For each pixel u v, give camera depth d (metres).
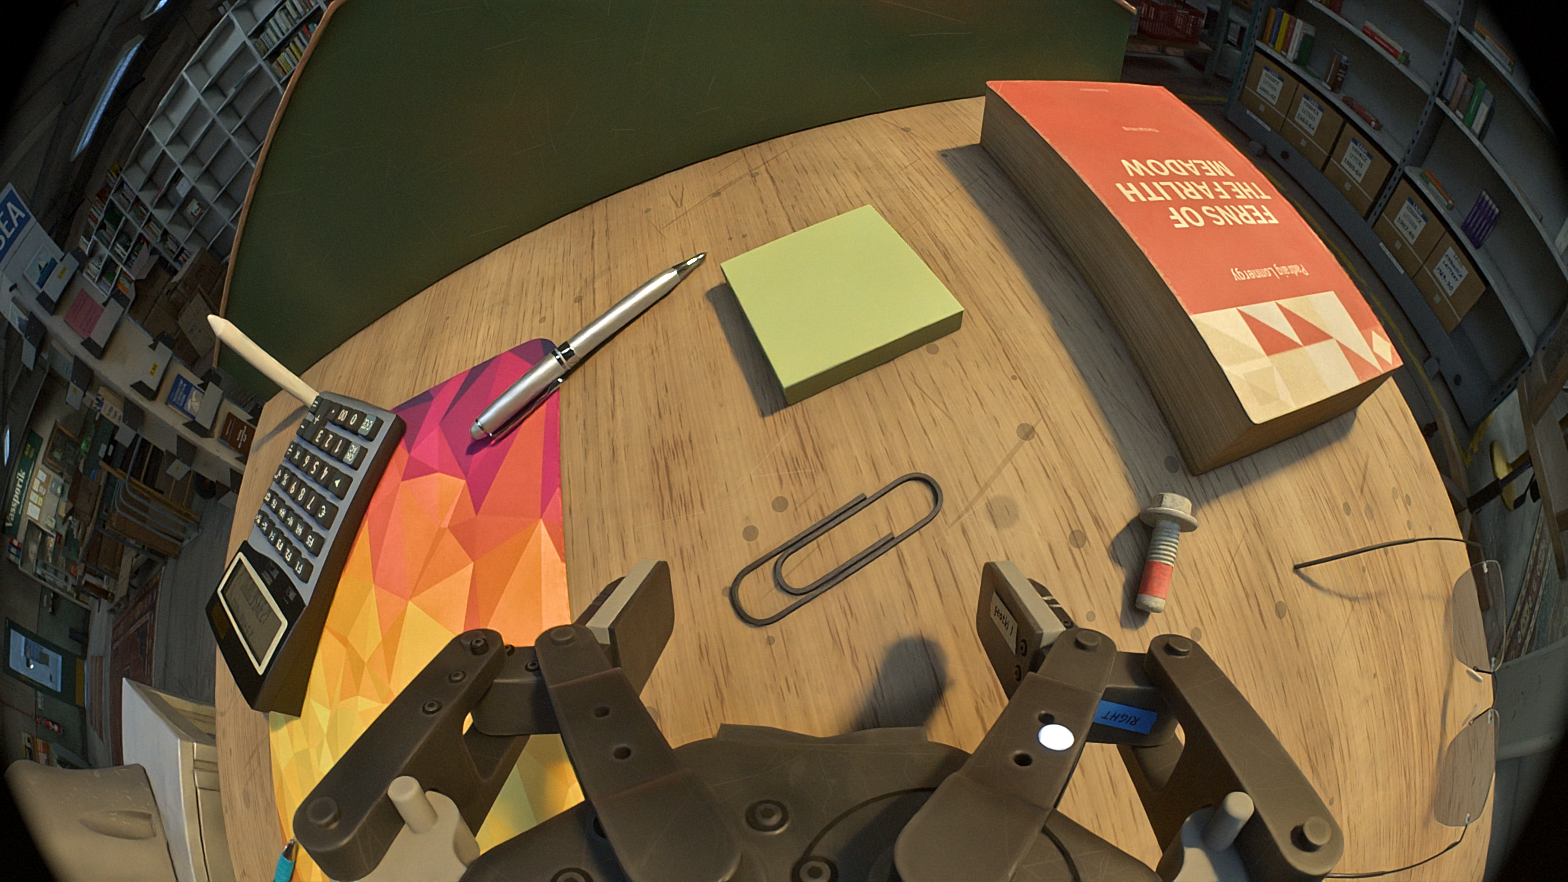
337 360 0.286
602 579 0.168
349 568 0.191
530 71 0.197
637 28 0.195
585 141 0.244
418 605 0.174
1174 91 1.592
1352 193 0.915
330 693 0.162
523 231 0.282
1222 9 1.206
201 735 0.184
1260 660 0.107
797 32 0.217
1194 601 0.123
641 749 0.054
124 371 0.560
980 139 0.239
